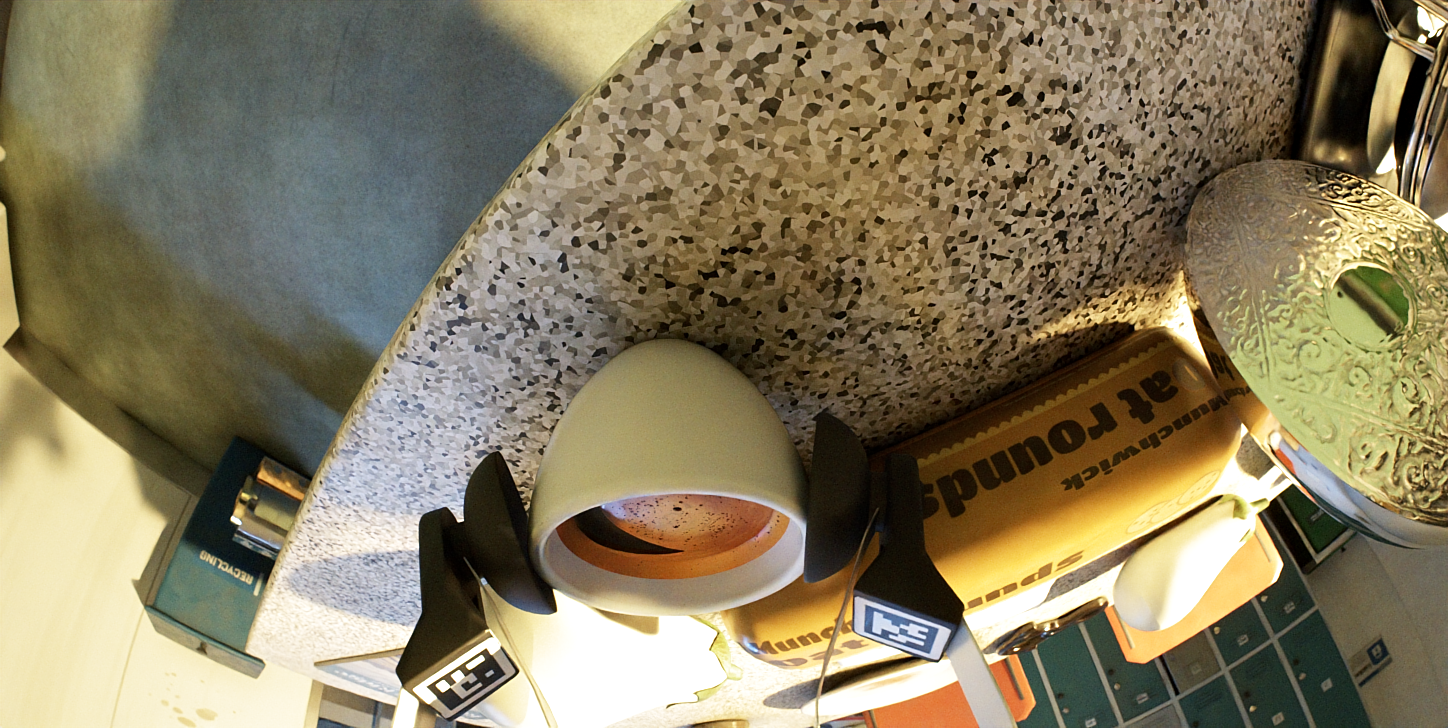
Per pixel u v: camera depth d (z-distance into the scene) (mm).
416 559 205
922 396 171
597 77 717
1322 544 1543
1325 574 1645
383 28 581
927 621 79
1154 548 332
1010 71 100
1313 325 83
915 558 88
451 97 686
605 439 96
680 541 129
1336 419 72
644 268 124
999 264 138
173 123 530
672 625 228
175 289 743
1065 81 102
